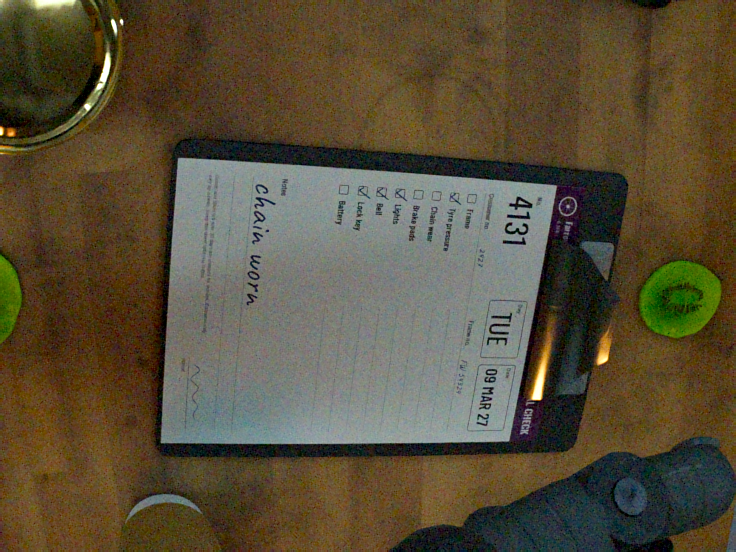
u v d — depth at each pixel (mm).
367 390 497
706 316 536
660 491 156
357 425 503
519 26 459
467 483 537
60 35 346
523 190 482
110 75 356
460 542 140
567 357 511
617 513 152
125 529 466
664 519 154
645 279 523
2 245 431
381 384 498
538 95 473
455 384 509
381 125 458
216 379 475
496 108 469
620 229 505
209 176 441
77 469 476
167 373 467
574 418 537
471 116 468
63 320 450
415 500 532
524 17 458
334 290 475
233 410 482
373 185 463
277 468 504
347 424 501
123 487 486
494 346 508
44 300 444
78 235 439
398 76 452
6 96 348
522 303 504
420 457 523
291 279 468
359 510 525
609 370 537
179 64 425
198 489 497
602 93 481
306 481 511
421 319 492
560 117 479
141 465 484
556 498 150
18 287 435
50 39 345
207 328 465
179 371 468
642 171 501
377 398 500
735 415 573
